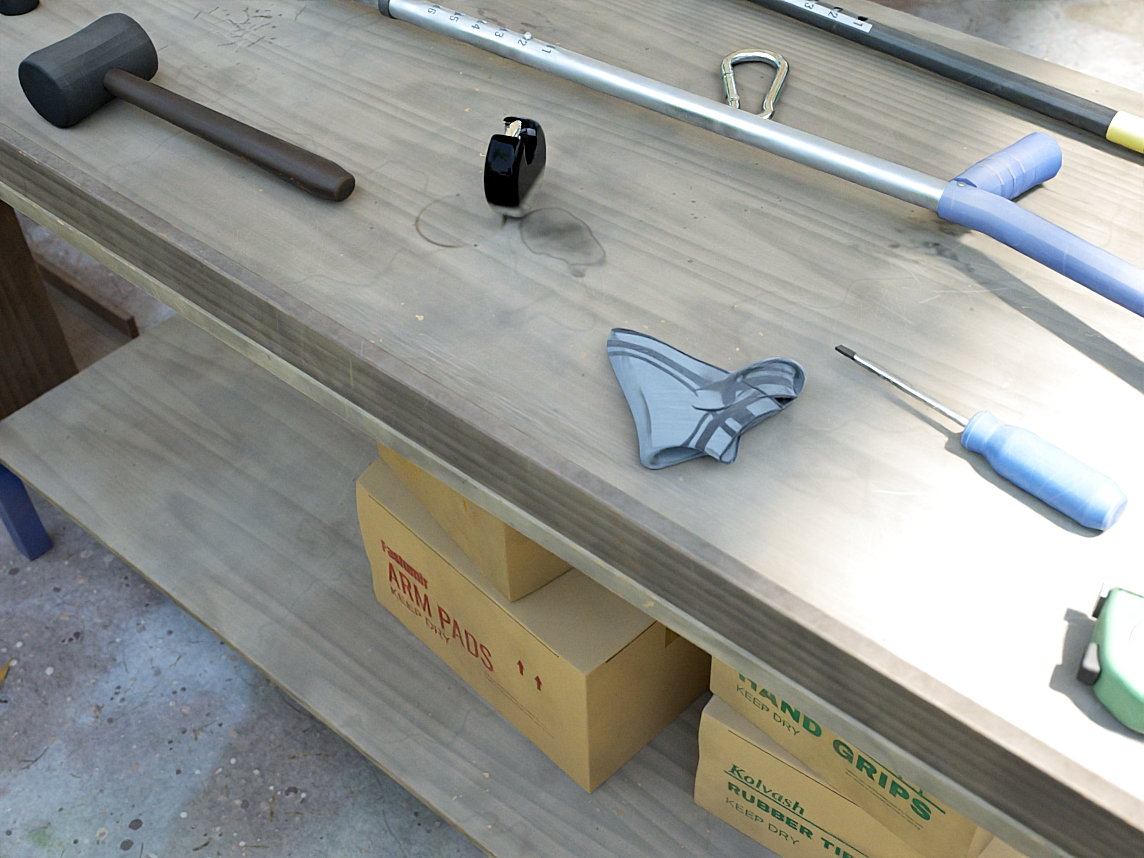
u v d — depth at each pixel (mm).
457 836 1470
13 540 1756
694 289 886
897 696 608
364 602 1433
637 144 1014
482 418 727
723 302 875
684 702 1317
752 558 718
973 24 2795
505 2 1183
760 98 1060
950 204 880
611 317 866
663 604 699
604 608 1175
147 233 862
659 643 1198
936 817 998
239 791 1513
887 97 1059
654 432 758
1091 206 949
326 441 1611
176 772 1531
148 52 1052
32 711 1593
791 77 1083
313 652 1386
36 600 1714
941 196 883
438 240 928
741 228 934
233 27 1154
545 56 1042
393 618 1417
